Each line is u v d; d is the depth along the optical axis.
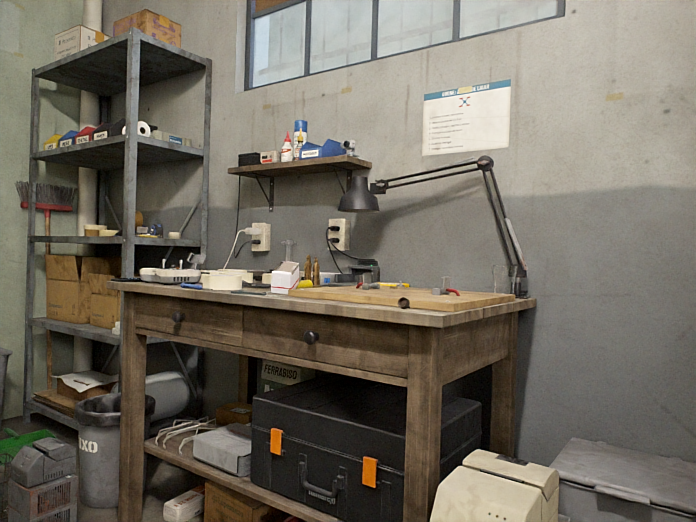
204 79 2.399
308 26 2.106
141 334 1.666
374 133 1.840
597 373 1.404
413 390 1.043
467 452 1.363
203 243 2.345
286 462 1.357
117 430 1.753
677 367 1.296
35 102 2.567
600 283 1.403
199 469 1.523
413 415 1.042
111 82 2.613
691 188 1.284
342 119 1.924
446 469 1.254
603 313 1.397
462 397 1.633
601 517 1.065
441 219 1.683
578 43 1.443
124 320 1.664
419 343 1.036
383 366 1.095
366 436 1.210
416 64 1.744
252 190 2.202
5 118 2.592
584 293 1.426
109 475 1.753
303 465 1.308
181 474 2.047
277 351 1.276
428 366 1.024
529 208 1.517
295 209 2.057
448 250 1.667
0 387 2.359
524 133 1.528
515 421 1.533
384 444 1.181
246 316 1.342
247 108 2.226
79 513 1.721
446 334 1.097
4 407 2.628
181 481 1.985
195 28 2.442
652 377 1.328
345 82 1.918
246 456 1.474
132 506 1.657
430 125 1.710
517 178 1.539
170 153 2.294
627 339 1.363
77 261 2.708
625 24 1.374
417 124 1.739
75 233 2.897
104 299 2.324
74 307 2.433
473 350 1.229
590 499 1.076
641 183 1.348
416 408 1.039
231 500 1.586
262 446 1.410
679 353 1.294
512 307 1.307
